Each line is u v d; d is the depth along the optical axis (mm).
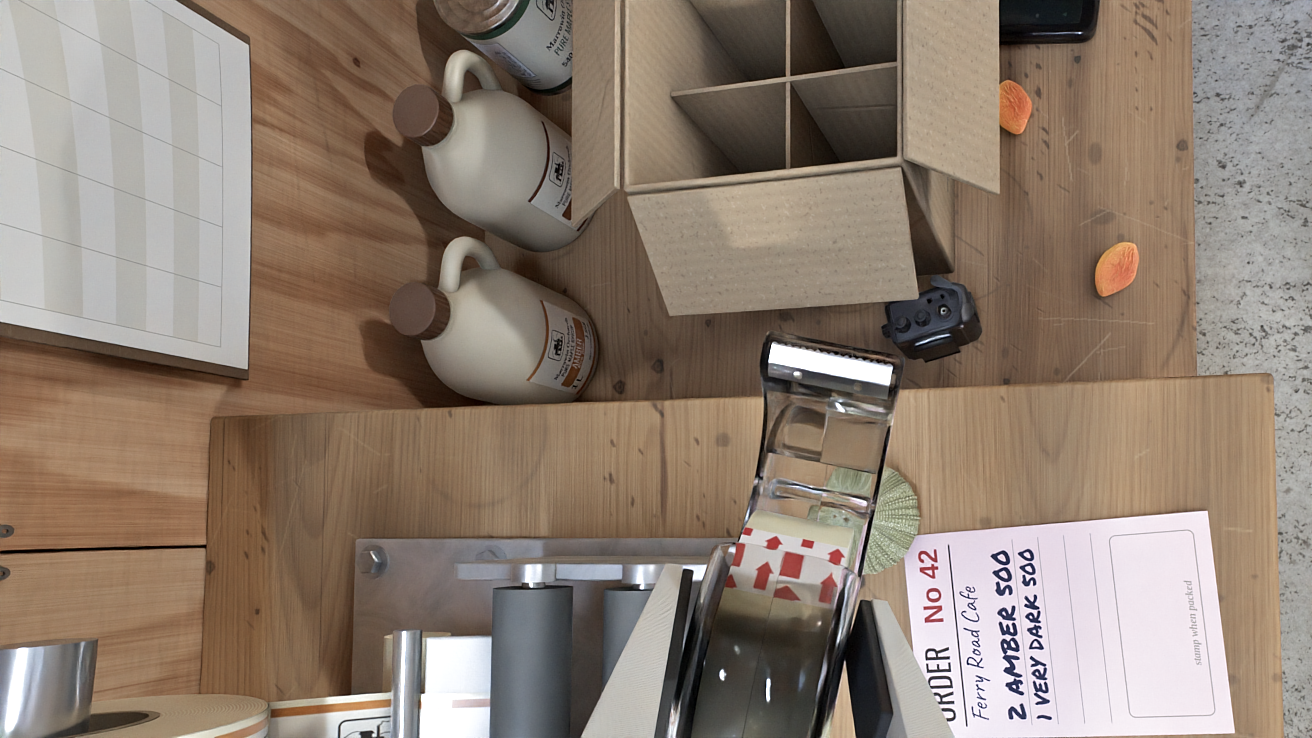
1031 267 748
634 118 591
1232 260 1291
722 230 585
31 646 338
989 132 585
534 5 773
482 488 549
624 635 382
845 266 587
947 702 469
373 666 553
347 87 726
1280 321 1271
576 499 533
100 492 544
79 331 520
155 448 573
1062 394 464
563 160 788
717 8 688
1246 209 1289
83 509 536
